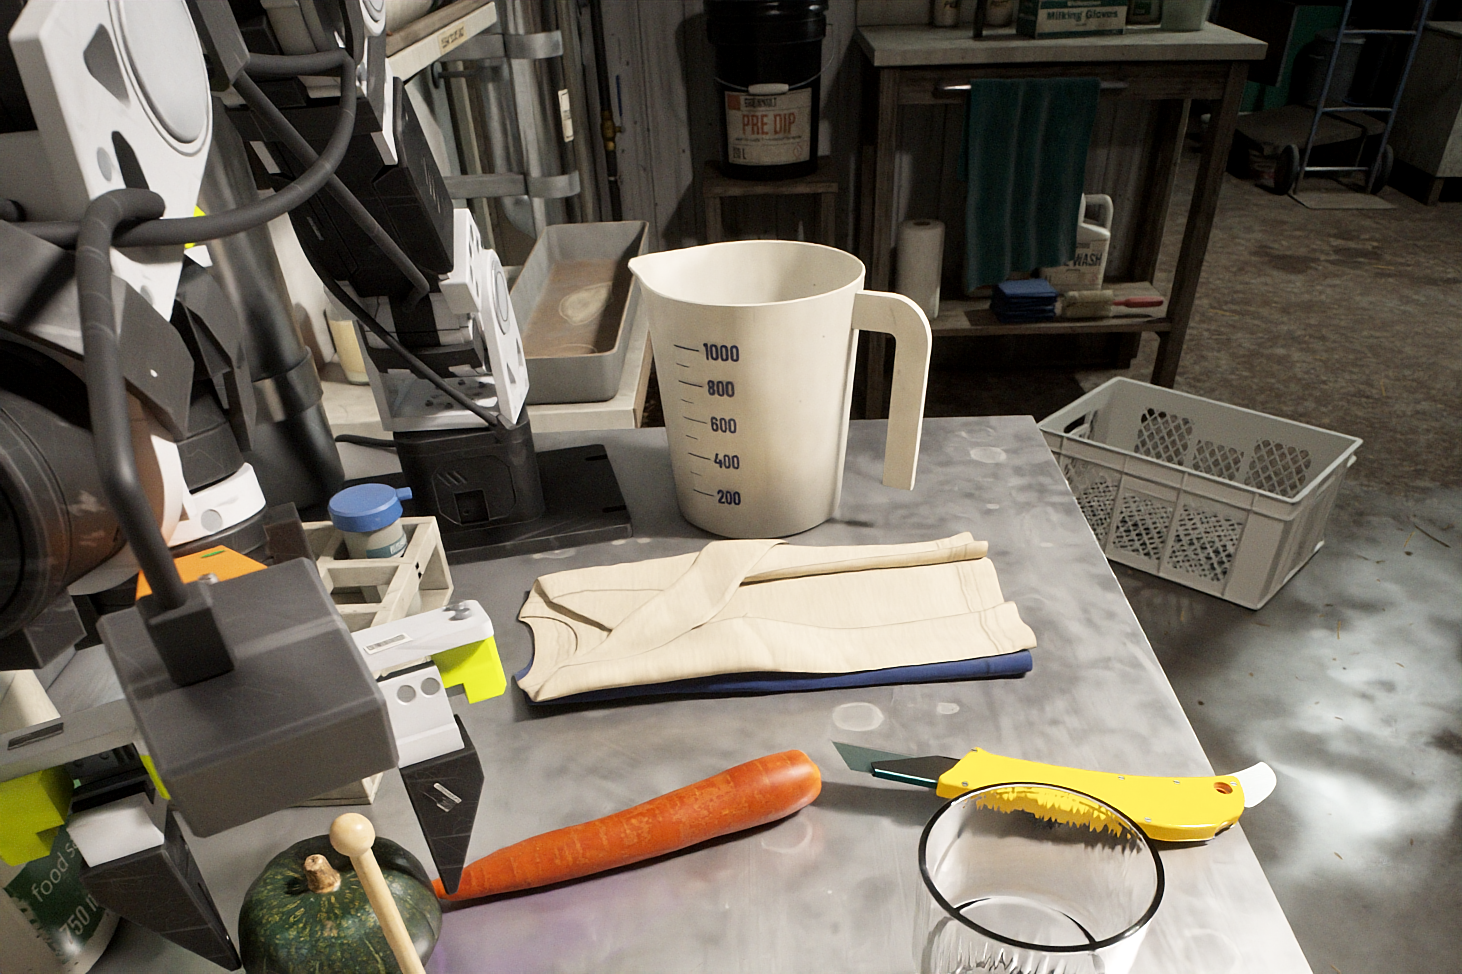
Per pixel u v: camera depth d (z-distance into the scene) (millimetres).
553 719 502
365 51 388
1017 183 2457
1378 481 2609
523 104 1164
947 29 2525
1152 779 434
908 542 612
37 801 296
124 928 415
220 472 277
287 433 638
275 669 190
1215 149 2440
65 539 213
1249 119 5146
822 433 580
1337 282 3772
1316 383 3078
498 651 545
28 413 208
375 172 428
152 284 224
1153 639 2130
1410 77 4584
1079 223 2808
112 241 208
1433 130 4453
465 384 615
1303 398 2999
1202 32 2402
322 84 372
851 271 572
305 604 198
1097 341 3221
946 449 701
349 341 857
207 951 349
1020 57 2290
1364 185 4840
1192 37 2338
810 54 2415
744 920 405
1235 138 5213
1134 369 3189
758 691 507
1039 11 2322
